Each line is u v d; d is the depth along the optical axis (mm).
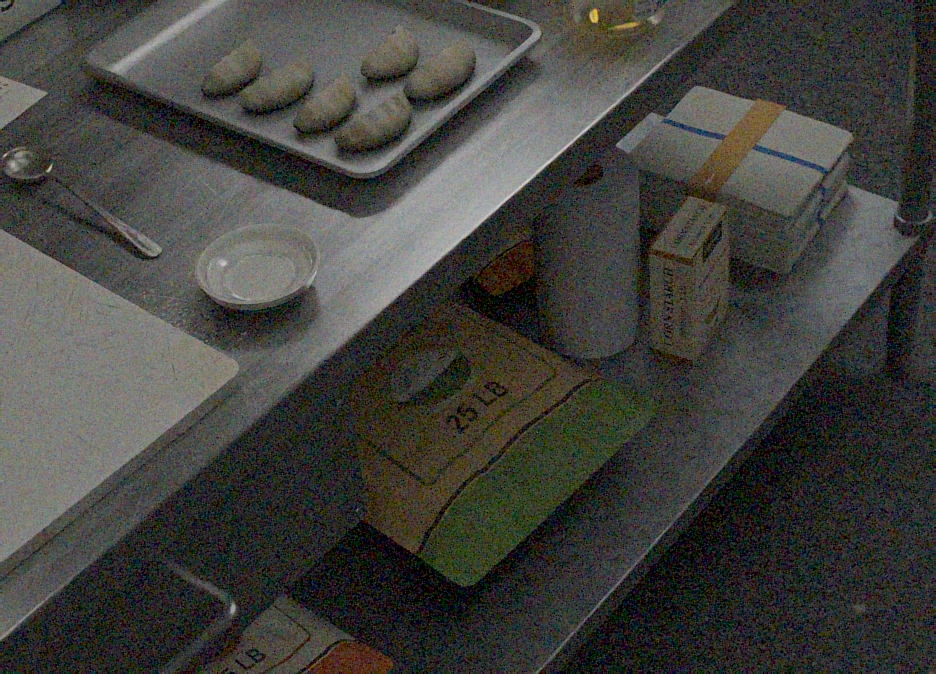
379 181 1415
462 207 1378
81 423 1227
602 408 1987
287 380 1255
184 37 1609
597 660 2137
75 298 1330
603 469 2023
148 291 1346
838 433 2369
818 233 2286
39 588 1134
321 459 1326
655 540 1933
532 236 2266
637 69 1492
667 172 2262
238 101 1505
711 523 2279
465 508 1887
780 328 2161
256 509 1284
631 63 1499
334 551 1978
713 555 2238
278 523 1312
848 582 2175
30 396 1254
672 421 2066
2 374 1275
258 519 1291
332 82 1481
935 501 2254
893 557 2195
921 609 2126
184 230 1397
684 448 2031
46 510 1168
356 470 1368
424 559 1878
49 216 1432
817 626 2130
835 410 2401
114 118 1527
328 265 1345
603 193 2030
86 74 1585
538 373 2005
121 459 1196
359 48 1561
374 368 2019
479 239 1366
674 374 2124
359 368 1303
